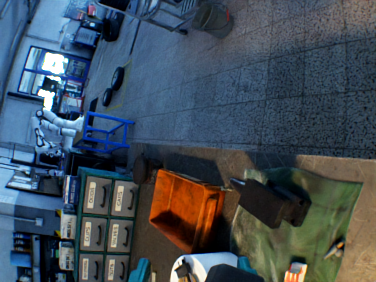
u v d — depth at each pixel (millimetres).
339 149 1188
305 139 1382
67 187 938
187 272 469
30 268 2548
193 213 700
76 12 9361
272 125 1610
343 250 344
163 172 795
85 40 9268
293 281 379
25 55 8411
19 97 8442
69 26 9295
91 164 4141
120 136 4223
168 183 807
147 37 4093
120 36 6029
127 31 5495
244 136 1811
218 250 596
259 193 416
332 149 1224
